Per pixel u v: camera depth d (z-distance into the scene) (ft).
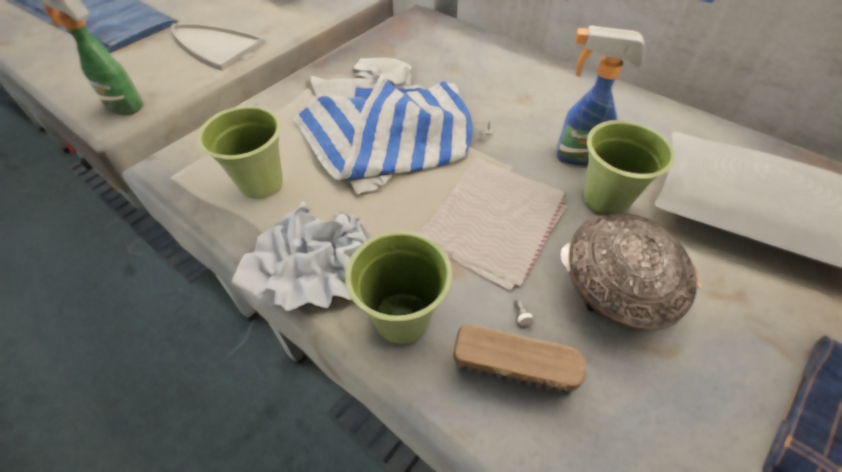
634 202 2.345
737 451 1.596
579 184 2.429
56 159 6.652
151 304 5.118
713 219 2.078
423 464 3.857
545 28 4.277
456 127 2.606
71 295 5.196
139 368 4.647
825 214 1.973
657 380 1.757
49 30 3.500
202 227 2.251
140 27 3.438
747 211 2.038
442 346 1.849
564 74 3.092
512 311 1.949
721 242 2.179
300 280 1.989
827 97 3.224
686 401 1.706
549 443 1.615
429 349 1.841
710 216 2.082
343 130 2.567
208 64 3.188
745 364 1.796
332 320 1.925
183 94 2.962
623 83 3.022
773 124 3.548
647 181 2.015
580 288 1.810
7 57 3.256
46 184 6.327
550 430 1.643
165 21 3.488
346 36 3.730
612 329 1.894
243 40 3.375
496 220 2.253
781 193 2.032
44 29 3.510
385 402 1.743
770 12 3.134
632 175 1.960
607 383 1.750
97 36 3.383
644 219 1.990
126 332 4.902
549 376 1.636
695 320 1.919
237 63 3.194
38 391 4.502
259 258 2.066
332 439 4.210
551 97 2.926
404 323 1.606
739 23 3.286
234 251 2.157
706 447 1.605
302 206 2.168
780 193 2.033
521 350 1.699
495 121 2.772
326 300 1.970
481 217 2.264
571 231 2.226
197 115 3.025
